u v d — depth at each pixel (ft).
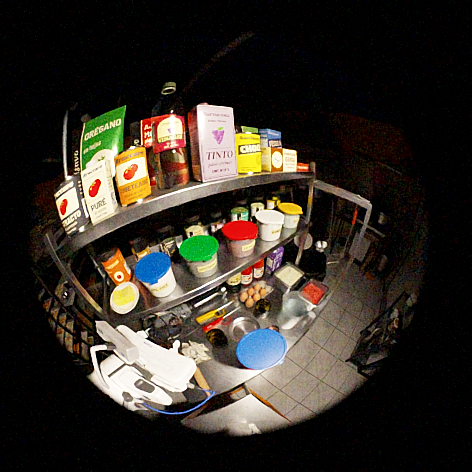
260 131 1.731
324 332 3.331
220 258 1.603
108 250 1.022
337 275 5.682
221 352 1.560
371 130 2.579
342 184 6.726
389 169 2.497
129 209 0.662
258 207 2.125
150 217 4.892
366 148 3.729
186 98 7.404
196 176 0.991
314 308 2.011
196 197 0.902
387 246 4.054
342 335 2.786
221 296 2.587
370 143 3.229
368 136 3.072
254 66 3.059
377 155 3.178
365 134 3.198
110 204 0.607
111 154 0.749
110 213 0.627
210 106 0.674
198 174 0.951
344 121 4.031
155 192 0.885
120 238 10.680
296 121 7.294
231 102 9.871
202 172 0.898
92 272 5.335
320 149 4.709
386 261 3.590
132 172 0.619
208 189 0.928
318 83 2.976
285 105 7.029
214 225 1.865
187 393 0.775
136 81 2.283
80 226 0.484
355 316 3.205
